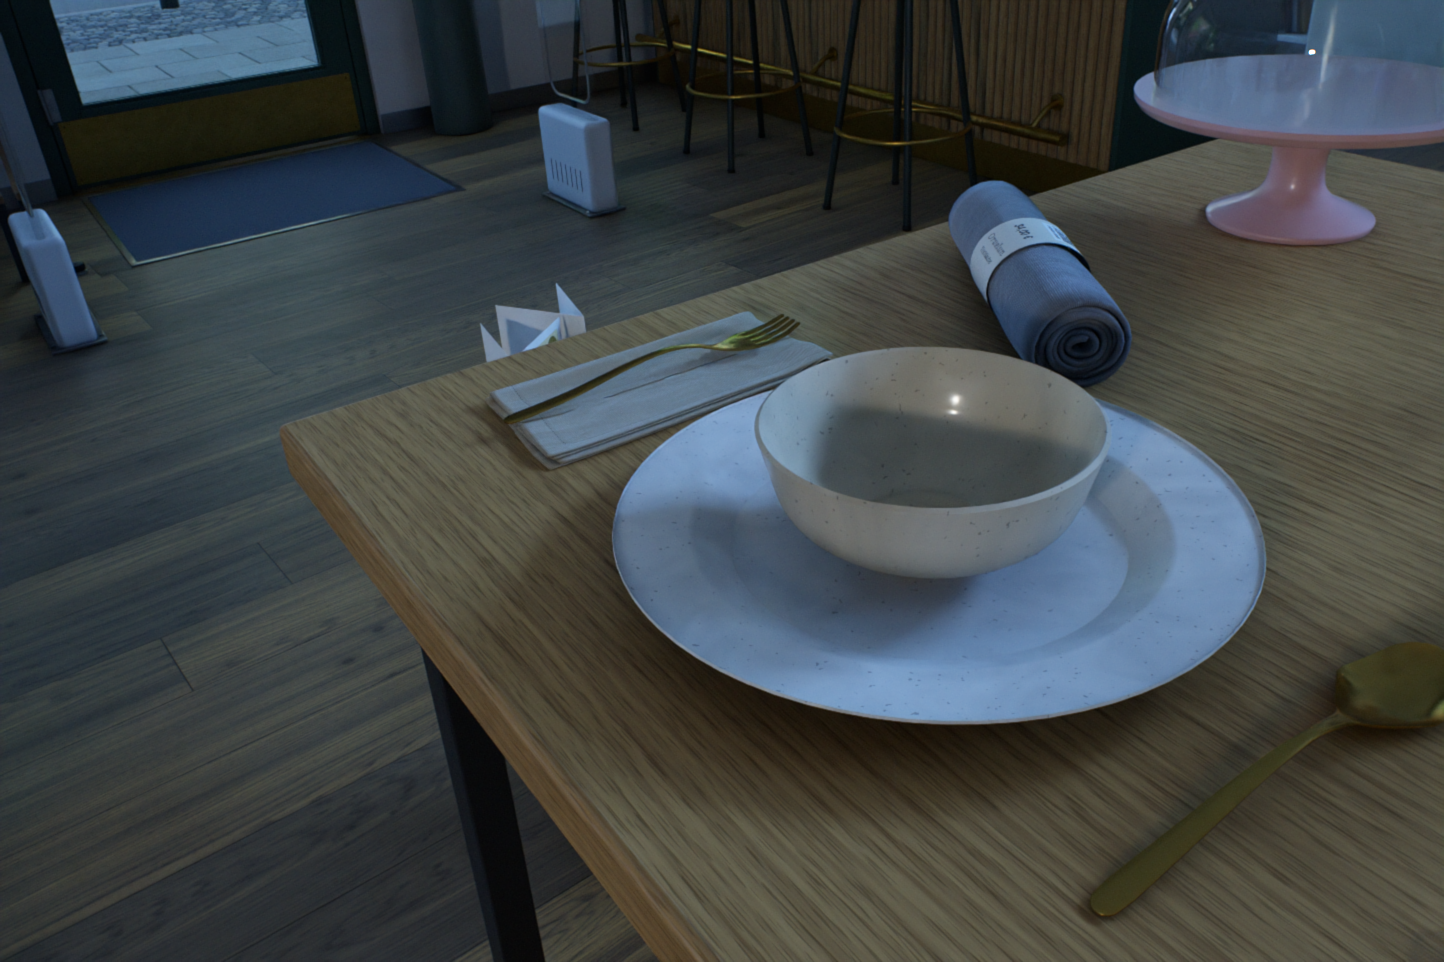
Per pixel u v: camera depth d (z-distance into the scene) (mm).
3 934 1318
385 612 1798
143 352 2719
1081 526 522
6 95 3661
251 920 1315
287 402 2449
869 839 383
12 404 2517
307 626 1779
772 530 533
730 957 348
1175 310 728
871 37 3692
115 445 2326
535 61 4568
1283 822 379
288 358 2643
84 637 1787
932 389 554
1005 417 541
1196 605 449
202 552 1973
